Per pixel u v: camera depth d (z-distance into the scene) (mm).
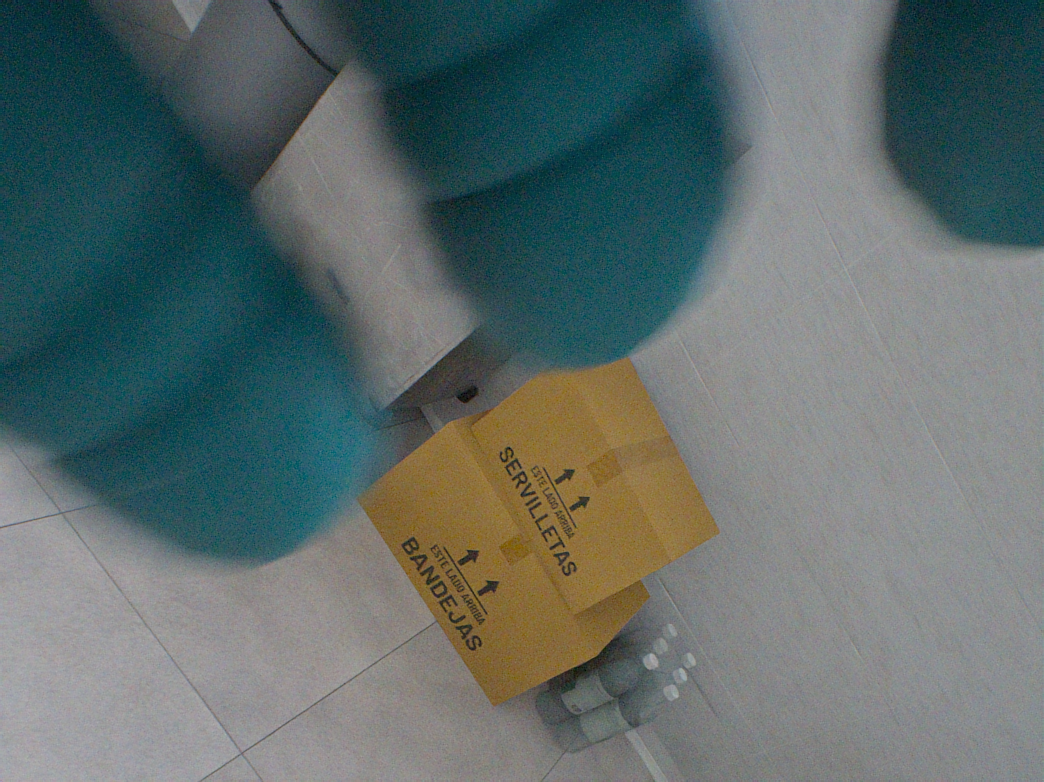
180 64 1812
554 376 1608
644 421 1789
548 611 1766
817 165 1671
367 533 1837
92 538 1335
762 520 1967
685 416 1943
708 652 2159
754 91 1668
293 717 1487
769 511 1953
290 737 1465
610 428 1634
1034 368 1662
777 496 1932
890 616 1942
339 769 1519
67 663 1226
